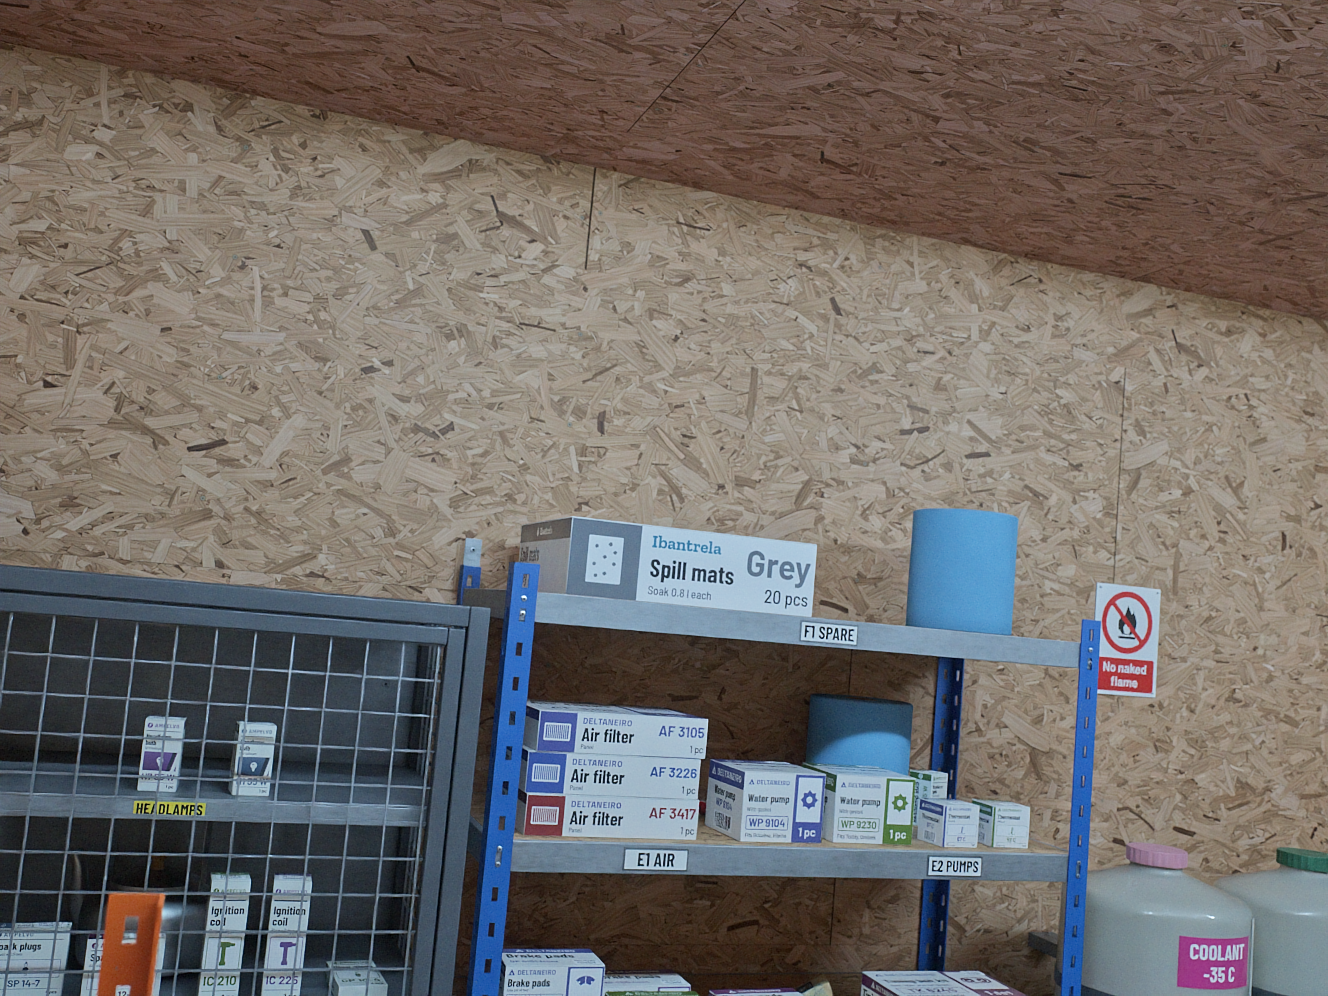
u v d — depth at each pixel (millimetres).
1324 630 2887
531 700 2005
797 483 2460
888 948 2469
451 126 2216
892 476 2532
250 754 1730
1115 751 2675
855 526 2497
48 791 1626
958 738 2500
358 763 2143
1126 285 2754
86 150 2061
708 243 2425
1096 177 2187
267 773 1739
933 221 2490
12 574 1578
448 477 2230
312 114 2187
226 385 2114
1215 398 2819
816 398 2484
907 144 2115
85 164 2060
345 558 2163
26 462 2005
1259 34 1648
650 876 2314
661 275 2388
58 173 2045
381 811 1751
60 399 2027
